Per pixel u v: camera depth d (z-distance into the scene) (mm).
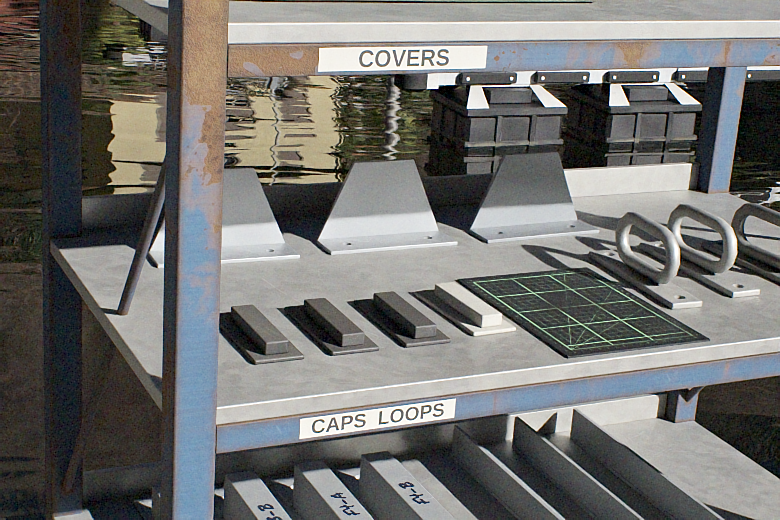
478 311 1460
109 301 1469
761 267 1706
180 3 1108
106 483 1815
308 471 1802
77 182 1644
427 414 1334
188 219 1165
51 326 1688
